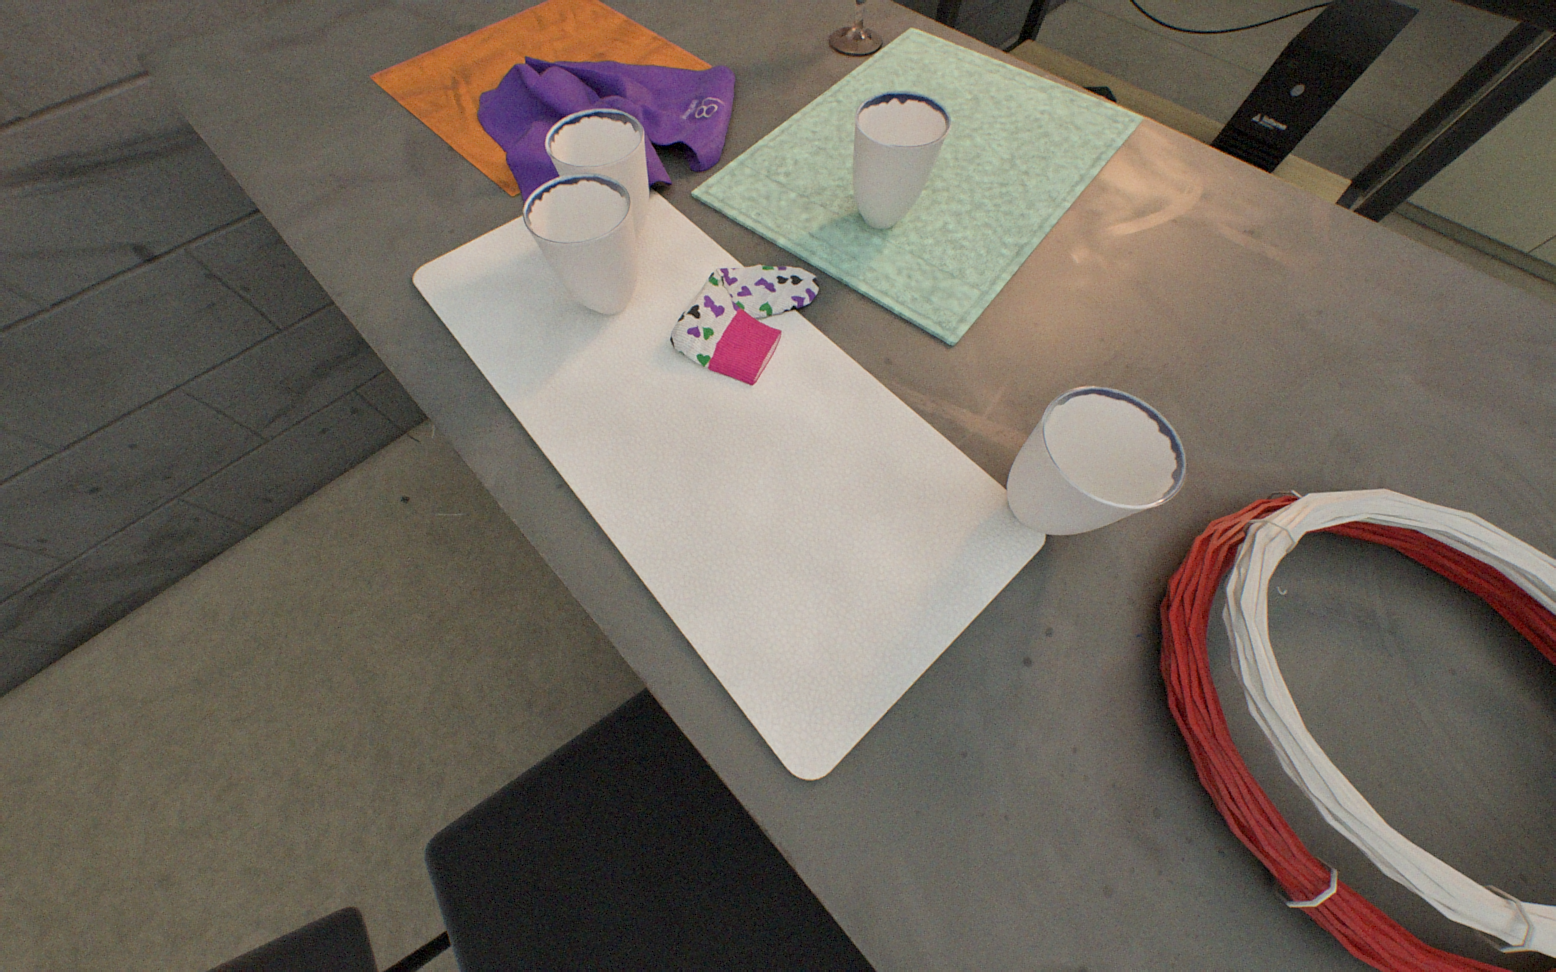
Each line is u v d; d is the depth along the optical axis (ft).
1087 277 1.570
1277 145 4.324
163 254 2.774
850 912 0.900
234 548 4.105
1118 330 1.478
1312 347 1.452
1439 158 3.385
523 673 3.696
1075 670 1.075
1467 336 1.469
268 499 4.071
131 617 3.868
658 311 1.492
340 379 3.865
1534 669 1.077
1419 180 3.502
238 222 2.903
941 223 1.655
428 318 1.497
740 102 1.973
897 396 1.378
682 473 1.262
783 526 1.202
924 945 0.881
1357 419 1.347
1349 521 1.142
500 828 2.000
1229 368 1.419
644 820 2.012
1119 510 0.909
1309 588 1.151
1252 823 0.891
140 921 3.083
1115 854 0.937
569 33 2.186
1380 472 1.279
